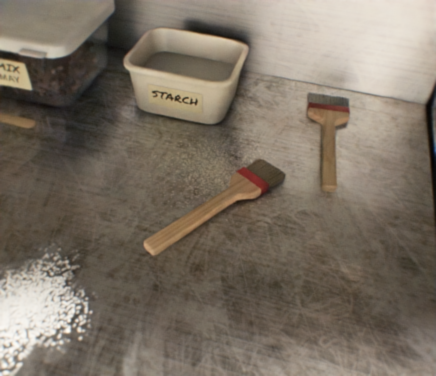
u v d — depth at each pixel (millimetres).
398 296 410
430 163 570
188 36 604
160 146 539
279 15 603
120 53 685
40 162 509
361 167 531
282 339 375
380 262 436
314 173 520
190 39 606
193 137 554
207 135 558
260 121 584
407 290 415
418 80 611
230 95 571
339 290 411
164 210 468
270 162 529
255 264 427
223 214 468
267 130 571
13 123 548
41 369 347
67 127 555
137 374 349
